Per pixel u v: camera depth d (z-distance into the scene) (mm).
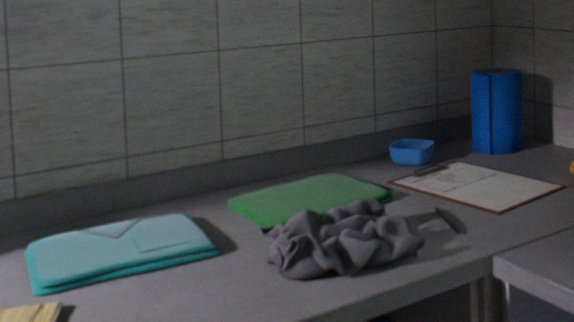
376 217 1257
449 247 1232
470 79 2040
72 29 1414
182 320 996
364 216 1246
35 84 1379
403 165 1746
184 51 1549
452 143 1950
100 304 1049
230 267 1169
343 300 1045
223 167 1586
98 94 1447
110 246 1214
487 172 1656
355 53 1808
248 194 1485
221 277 1132
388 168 1723
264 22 1657
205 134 1583
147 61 1503
